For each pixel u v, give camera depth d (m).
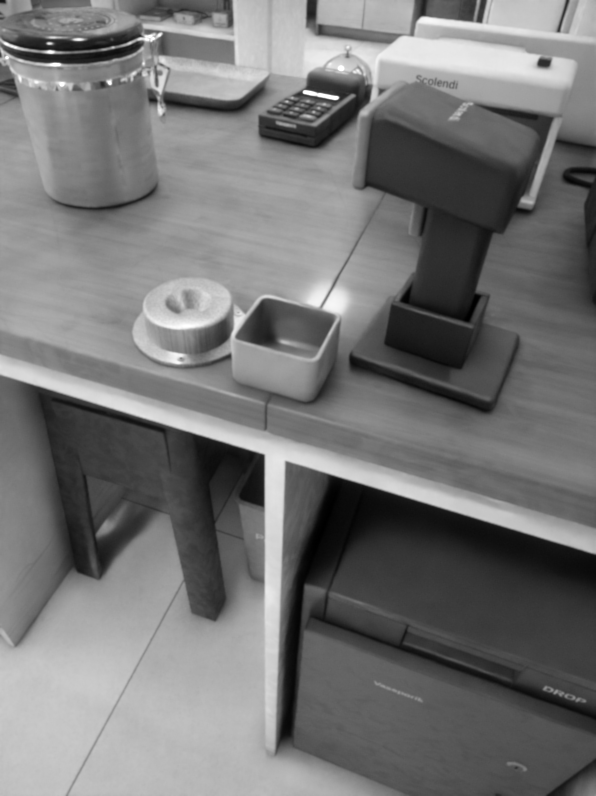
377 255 0.557
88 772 1.026
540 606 0.675
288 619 0.747
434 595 0.680
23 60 0.511
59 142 0.556
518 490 0.382
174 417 0.491
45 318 0.471
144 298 0.495
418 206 0.380
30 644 1.179
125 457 0.975
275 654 0.747
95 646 1.181
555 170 0.711
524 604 0.676
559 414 0.414
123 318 0.475
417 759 0.870
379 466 0.444
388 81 0.618
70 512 1.144
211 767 1.037
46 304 0.485
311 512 0.692
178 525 1.050
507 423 0.406
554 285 0.531
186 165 0.686
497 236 0.591
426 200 0.349
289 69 3.271
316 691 0.830
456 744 0.784
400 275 0.534
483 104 0.599
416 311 0.411
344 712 0.846
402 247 0.569
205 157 0.703
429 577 0.696
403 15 4.288
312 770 1.039
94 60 0.510
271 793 1.013
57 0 0.903
